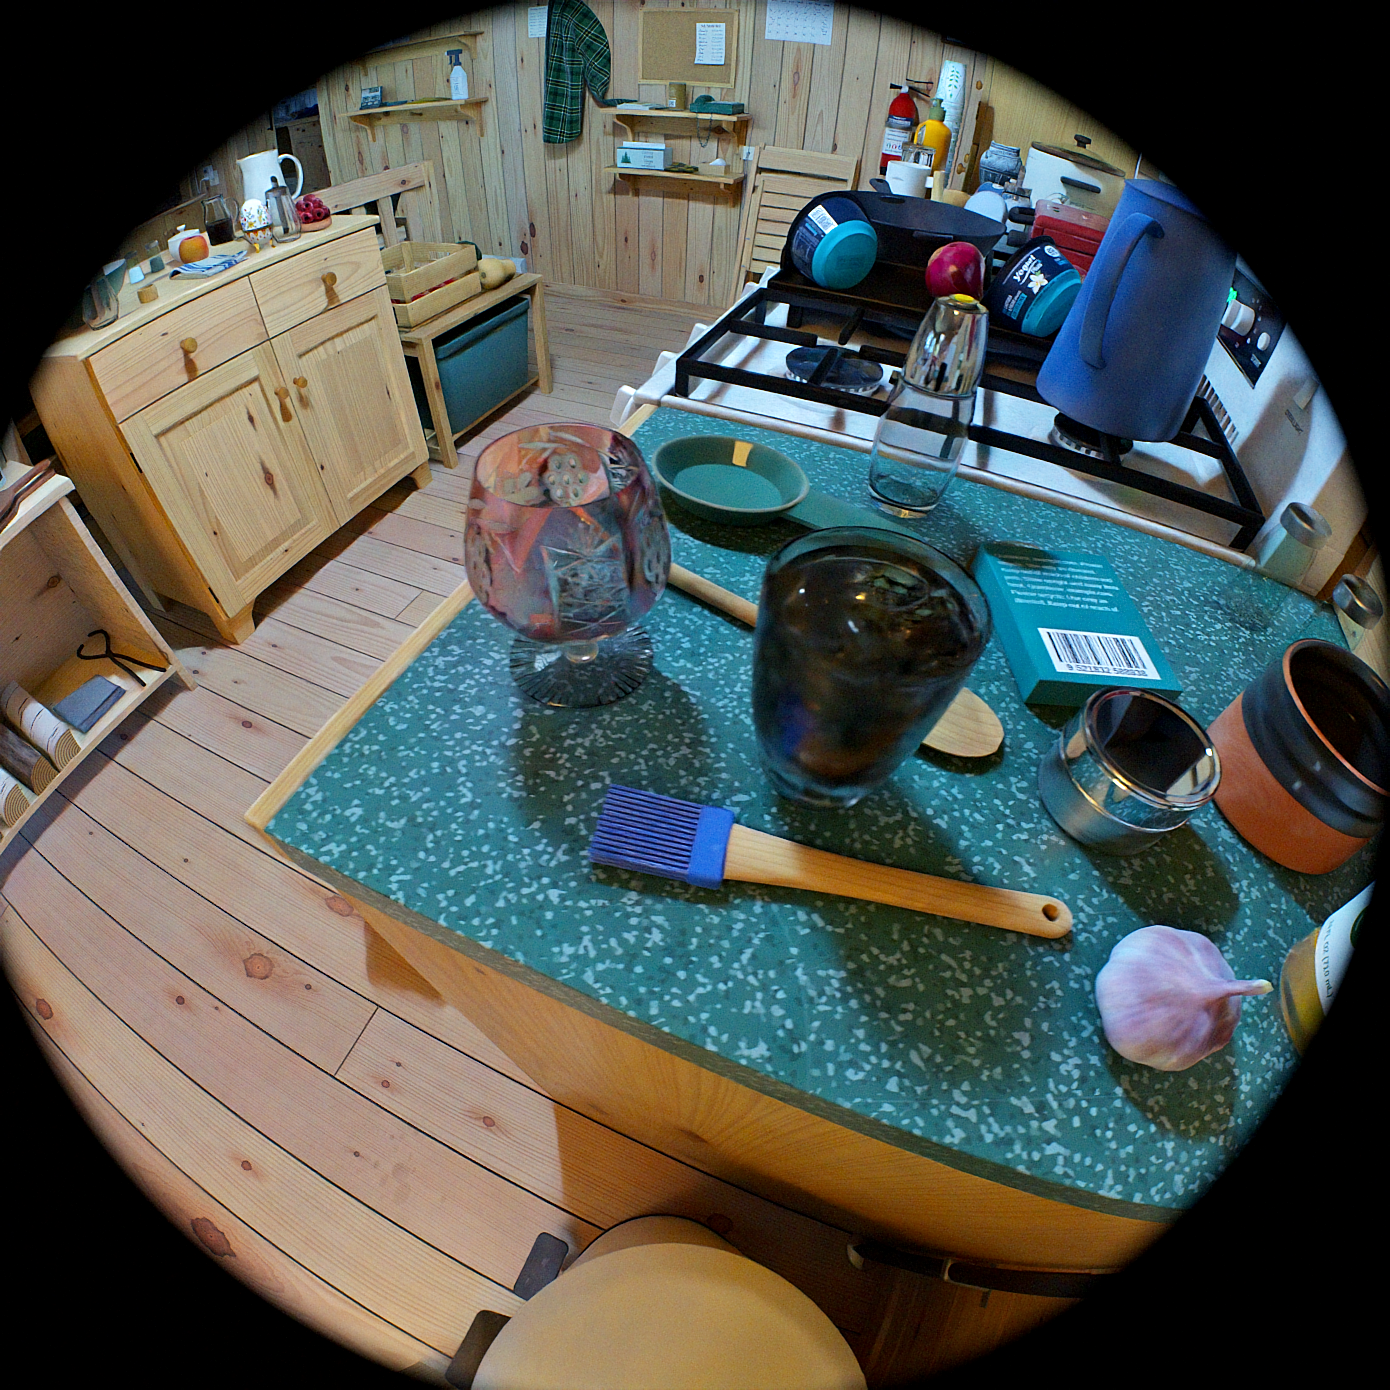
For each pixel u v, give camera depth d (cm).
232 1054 97.7
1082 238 87.6
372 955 110.6
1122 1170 19.5
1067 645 33.8
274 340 135.8
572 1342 37.4
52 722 120.2
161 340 110.8
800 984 24.1
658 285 313.6
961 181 230.6
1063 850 28.0
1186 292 39.2
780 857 26.5
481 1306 77.9
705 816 27.5
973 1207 29.4
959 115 129.0
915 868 27.4
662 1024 23.0
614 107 247.4
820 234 63.6
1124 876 27.2
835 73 217.1
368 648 159.4
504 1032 47.4
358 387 165.0
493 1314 39.7
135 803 127.6
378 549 185.8
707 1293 40.1
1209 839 28.4
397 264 198.3
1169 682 32.3
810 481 47.4
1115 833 26.5
